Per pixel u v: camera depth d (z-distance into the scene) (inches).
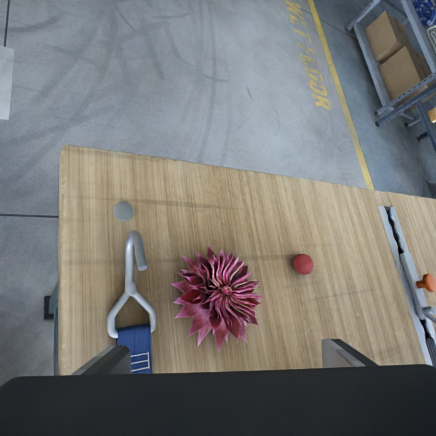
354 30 112.38
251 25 77.29
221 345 10.95
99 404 2.12
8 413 2.04
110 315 9.02
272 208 14.52
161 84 55.34
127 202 10.89
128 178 11.21
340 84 91.83
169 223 11.48
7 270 34.40
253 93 68.37
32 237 36.79
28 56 43.96
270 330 12.23
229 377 2.45
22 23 45.14
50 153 41.14
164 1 63.22
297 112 74.89
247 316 10.64
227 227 12.80
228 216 13.02
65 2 50.36
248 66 70.78
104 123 46.84
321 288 14.47
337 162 76.77
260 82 71.12
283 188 15.39
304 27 92.17
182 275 10.38
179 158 52.02
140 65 54.26
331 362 4.52
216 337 10.38
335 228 16.50
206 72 62.64
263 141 64.70
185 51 61.49
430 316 16.72
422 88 92.60
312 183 16.74
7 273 34.30
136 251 8.88
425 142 112.07
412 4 93.21
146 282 10.31
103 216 10.28
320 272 14.79
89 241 9.78
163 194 11.75
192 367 10.16
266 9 83.94
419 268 19.69
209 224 12.39
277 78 75.33
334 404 2.04
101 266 9.72
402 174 93.55
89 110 46.24
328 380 2.35
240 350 11.27
